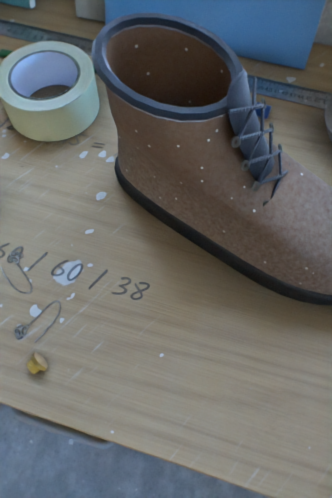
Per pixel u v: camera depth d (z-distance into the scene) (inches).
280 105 21.57
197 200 15.52
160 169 15.51
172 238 18.13
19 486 41.58
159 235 18.20
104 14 24.06
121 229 18.34
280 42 21.91
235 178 14.11
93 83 19.95
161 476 41.92
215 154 13.69
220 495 41.16
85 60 20.25
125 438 14.60
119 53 14.31
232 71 13.23
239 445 14.48
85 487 41.52
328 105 19.96
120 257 17.73
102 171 19.75
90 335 16.24
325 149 20.27
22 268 17.52
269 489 13.89
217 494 41.20
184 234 17.69
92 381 15.46
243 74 12.27
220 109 12.45
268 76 22.51
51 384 15.42
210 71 14.43
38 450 43.02
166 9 22.40
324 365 15.68
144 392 15.28
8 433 43.75
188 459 14.30
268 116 21.23
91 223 18.48
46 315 16.60
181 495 41.18
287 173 14.73
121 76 14.99
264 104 13.72
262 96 21.86
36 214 18.70
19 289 17.10
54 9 25.12
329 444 14.48
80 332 16.29
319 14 20.52
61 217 18.63
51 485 41.61
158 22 13.91
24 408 15.05
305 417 14.88
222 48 13.47
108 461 42.54
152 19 13.85
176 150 13.71
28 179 19.56
